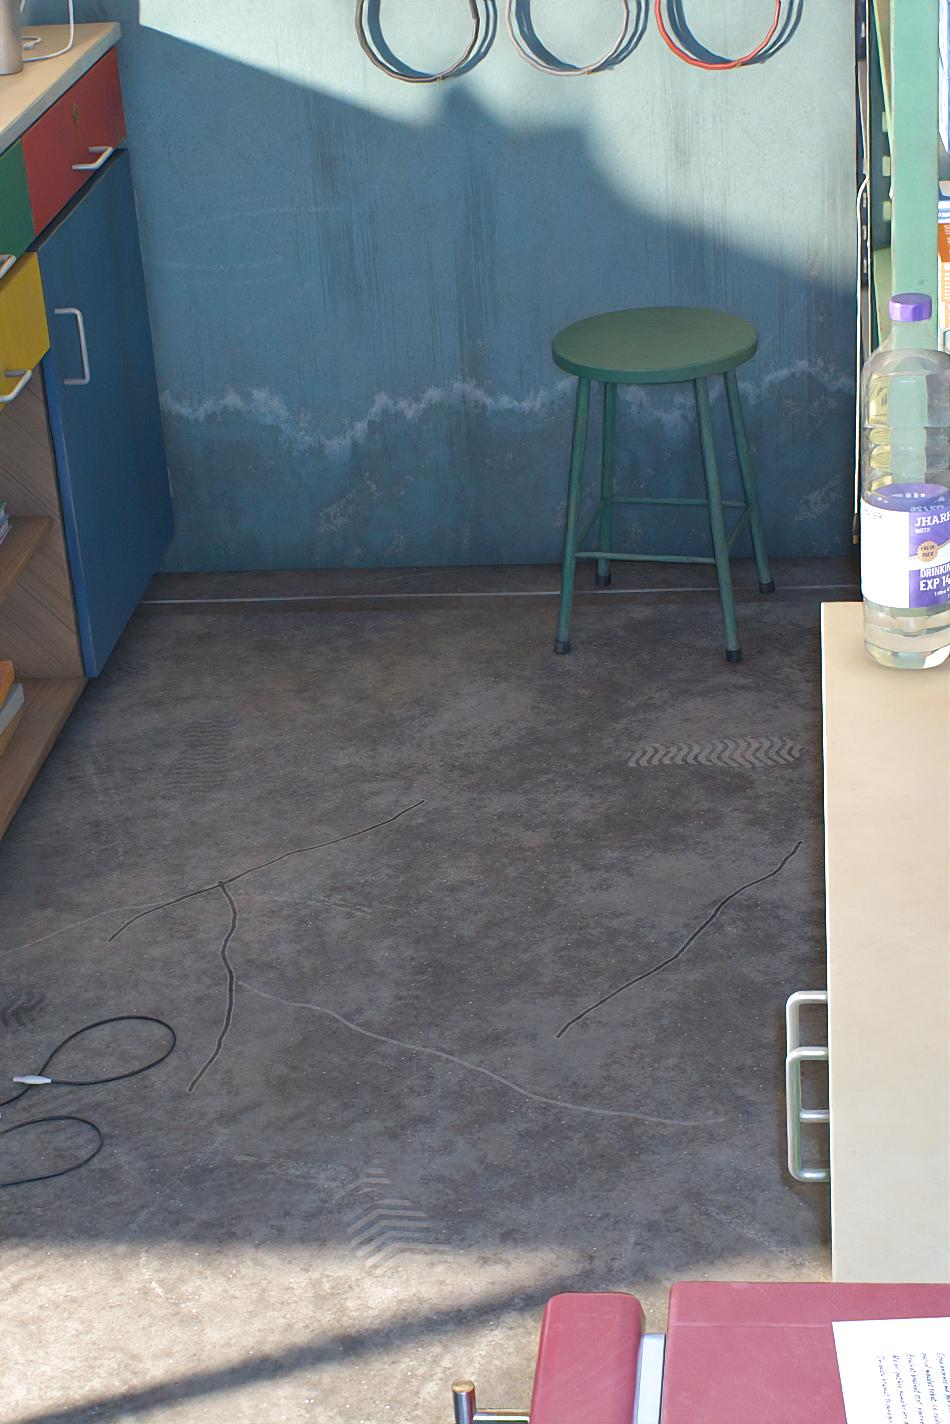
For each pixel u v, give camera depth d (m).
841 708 2.123
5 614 3.944
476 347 4.358
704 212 4.228
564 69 4.158
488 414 4.403
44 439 3.823
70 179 3.886
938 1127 1.608
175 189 4.301
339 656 4.223
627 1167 2.954
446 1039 3.210
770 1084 3.079
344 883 3.569
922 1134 1.603
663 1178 2.931
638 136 4.189
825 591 4.319
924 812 1.961
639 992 3.275
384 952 3.402
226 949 3.435
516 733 3.936
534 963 3.353
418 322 4.351
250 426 4.455
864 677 2.171
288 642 4.285
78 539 3.896
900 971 1.768
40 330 3.723
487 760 3.864
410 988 3.320
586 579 4.431
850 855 1.911
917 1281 1.480
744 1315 1.368
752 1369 1.331
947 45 2.227
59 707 3.886
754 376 4.330
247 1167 3.003
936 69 2.157
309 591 4.466
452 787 3.796
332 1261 2.839
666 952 3.354
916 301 2.074
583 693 4.041
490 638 4.245
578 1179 2.940
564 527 4.472
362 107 4.215
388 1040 3.217
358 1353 2.702
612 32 4.127
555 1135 3.017
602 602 4.341
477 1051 3.182
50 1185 2.998
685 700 3.996
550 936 3.409
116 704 4.121
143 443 4.279
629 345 4.039
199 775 3.884
